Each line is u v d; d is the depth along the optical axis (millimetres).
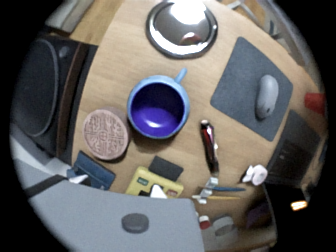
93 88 278
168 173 319
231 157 328
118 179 335
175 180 325
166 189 310
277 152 320
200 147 318
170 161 324
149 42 259
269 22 839
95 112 252
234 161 332
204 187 323
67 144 393
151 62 270
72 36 849
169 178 321
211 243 346
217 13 241
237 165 335
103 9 808
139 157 320
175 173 320
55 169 375
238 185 354
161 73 276
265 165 342
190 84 283
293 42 246
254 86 283
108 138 265
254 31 250
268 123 306
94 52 328
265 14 819
